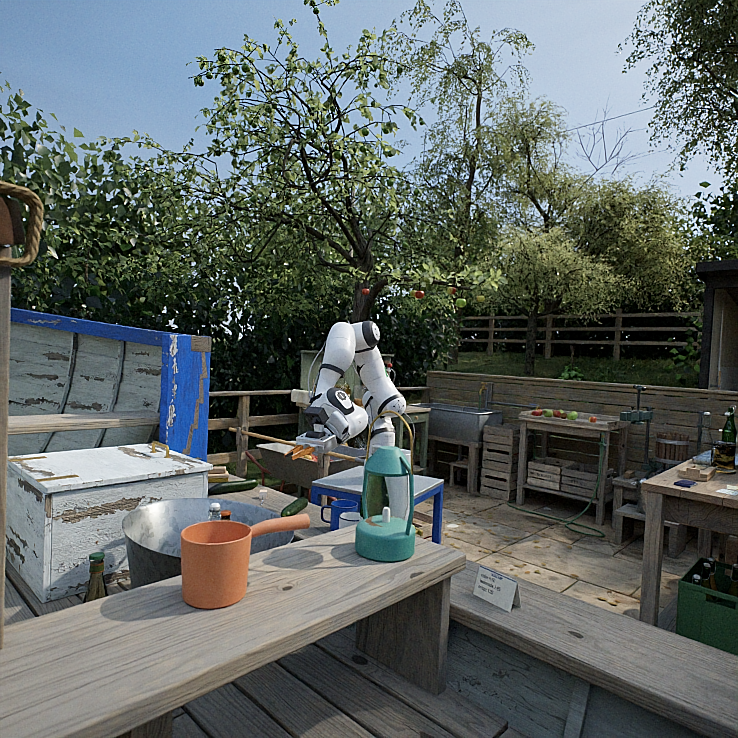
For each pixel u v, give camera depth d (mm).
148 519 1462
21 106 15595
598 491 4447
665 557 3764
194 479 1660
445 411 5566
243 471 4199
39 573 1384
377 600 881
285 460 3938
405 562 1017
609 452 4969
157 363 2342
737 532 2043
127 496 1510
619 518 4015
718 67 10764
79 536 1423
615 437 4933
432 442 6210
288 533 1335
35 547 1412
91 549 1447
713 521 2099
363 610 856
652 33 10977
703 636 2154
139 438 2291
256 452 4689
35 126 16172
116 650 684
